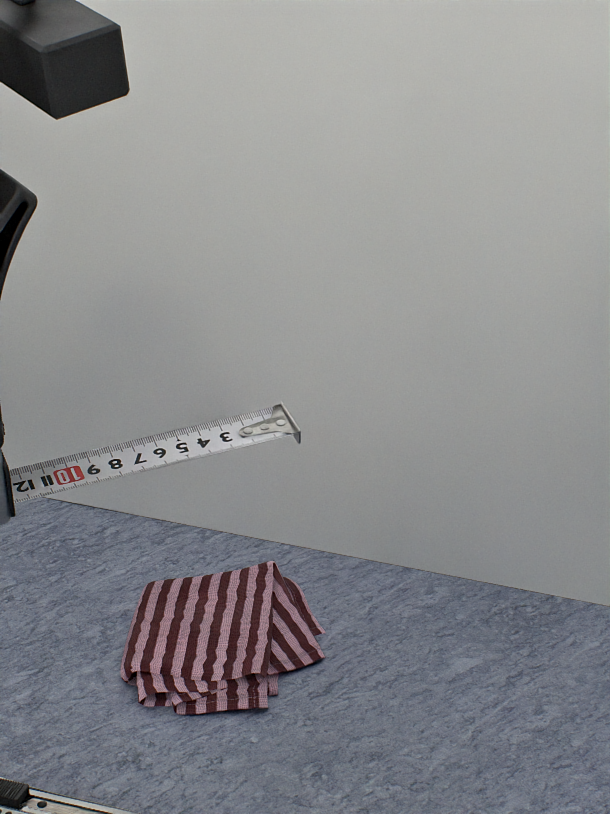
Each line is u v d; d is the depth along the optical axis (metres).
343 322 1.035
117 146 1.043
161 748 0.926
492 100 0.936
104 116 1.037
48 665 1.002
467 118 0.946
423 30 0.933
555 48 0.909
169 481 1.143
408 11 0.932
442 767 0.907
